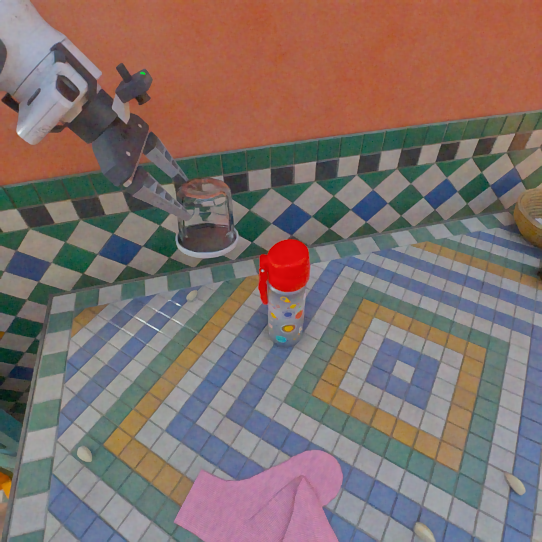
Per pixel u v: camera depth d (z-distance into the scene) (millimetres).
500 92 762
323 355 679
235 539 484
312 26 590
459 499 512
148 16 529
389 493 519
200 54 582
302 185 808
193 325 732
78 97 366
